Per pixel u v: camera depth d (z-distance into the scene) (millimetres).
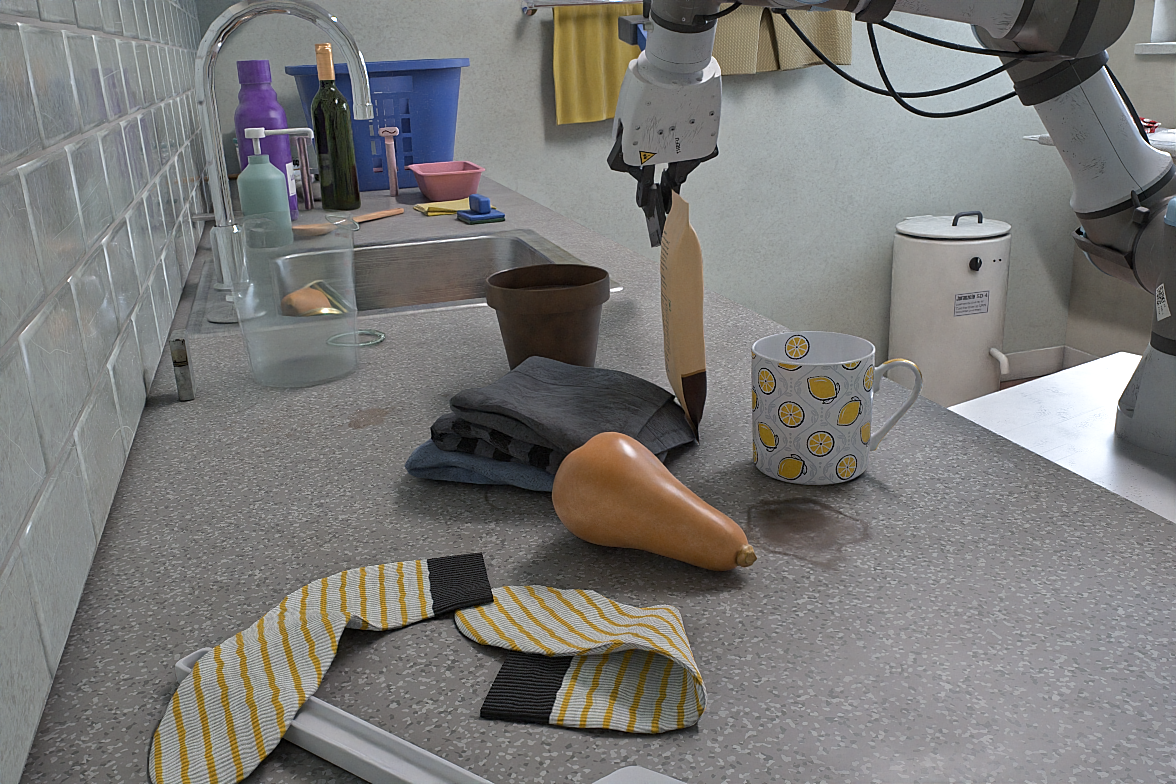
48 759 452
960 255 3039
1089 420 956
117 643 540
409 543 635
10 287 512
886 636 513
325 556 624
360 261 1618
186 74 1939
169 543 651
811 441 675
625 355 997
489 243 1667
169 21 1711
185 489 733
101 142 852
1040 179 3505
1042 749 428
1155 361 883
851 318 3451
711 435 785
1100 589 546
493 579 587
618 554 609
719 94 1014
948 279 3069
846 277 3401
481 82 2898
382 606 557
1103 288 3520
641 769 397
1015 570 569
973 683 473
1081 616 522
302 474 749
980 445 742
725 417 821
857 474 692
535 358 825
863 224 3363
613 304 1196
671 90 989
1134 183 922
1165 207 906
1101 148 923
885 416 806
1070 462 866
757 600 552
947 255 3049
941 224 3129
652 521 577
